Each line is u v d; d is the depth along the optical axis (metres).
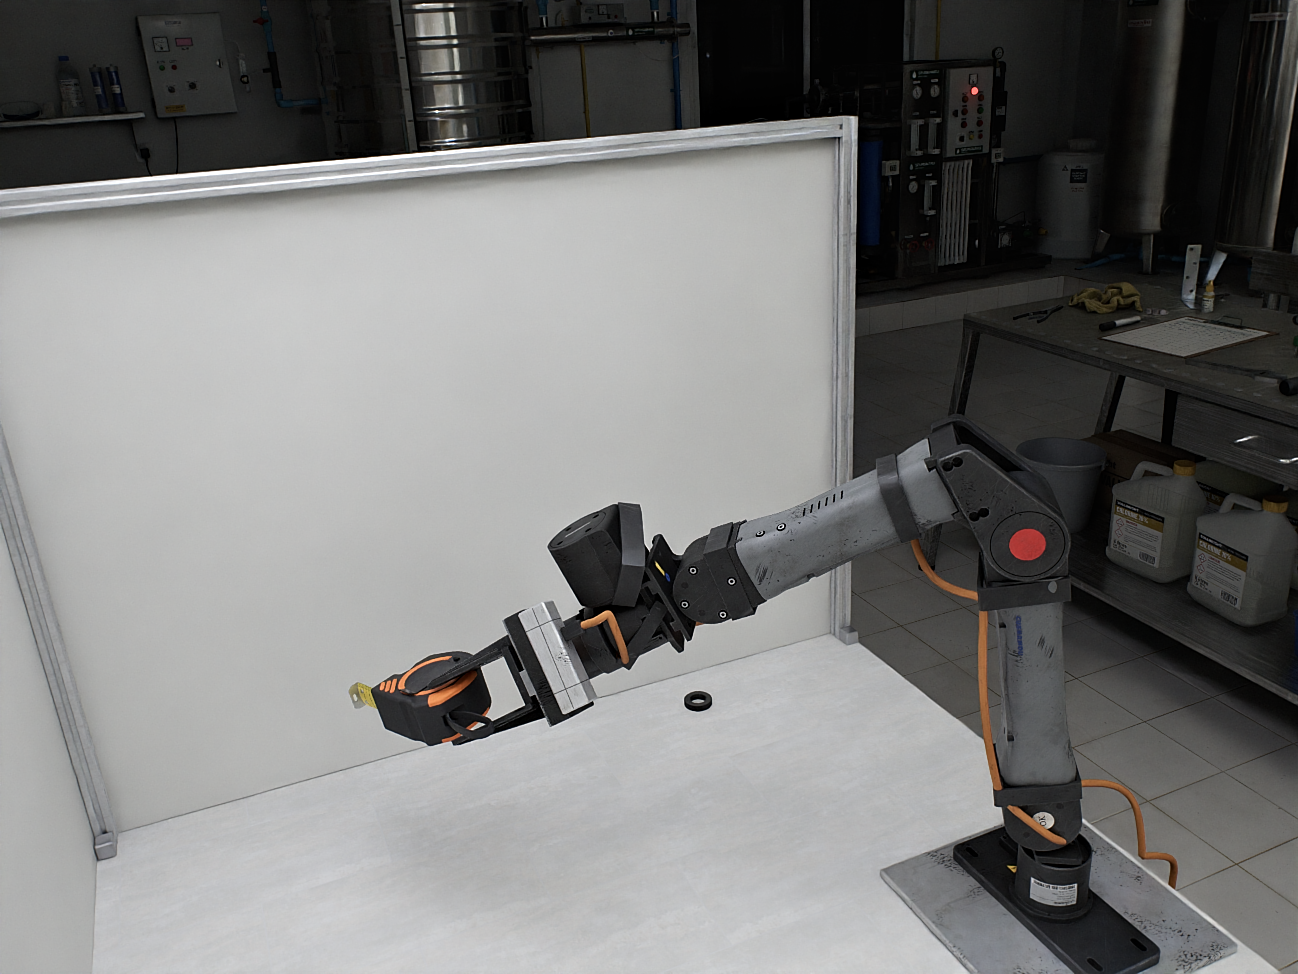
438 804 1.192
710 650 1.416
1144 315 2.707
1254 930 1.896
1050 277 6.128
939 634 2.878
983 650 0.872
